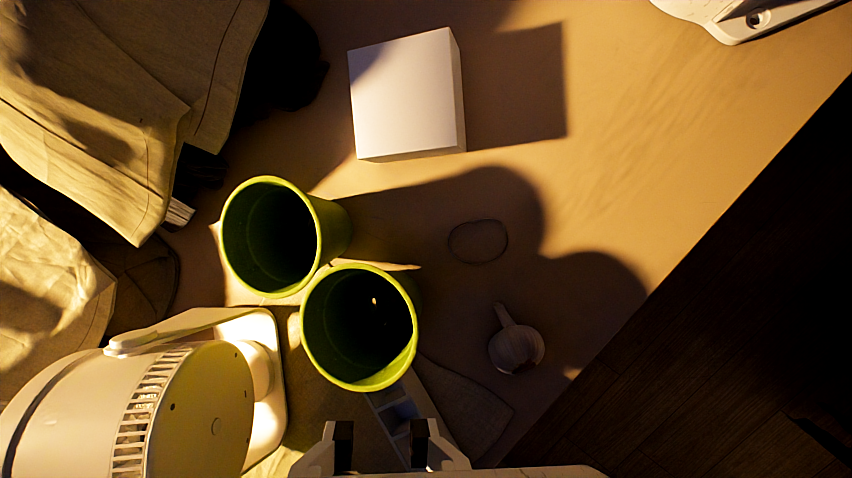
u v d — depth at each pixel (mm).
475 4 364
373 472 463
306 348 332
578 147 350
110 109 316
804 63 293
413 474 146
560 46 345
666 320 1078
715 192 321
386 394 439
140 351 349
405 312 416
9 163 525
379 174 415
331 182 435
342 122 422
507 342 345
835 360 968
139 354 348
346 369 340
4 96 305
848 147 912
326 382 468
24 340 438
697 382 1071
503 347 345
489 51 365
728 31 298
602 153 344
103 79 305
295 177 449
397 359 338
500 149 372
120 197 395
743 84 307
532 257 374
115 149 352
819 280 959
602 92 339
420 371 425
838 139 916
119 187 385
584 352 370
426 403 412
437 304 412
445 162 391
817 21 288
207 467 345
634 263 347
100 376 322
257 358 474
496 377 400
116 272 518
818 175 935
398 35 391
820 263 954
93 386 313
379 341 394
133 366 330
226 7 325
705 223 326
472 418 413
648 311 1089
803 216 954
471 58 371
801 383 996
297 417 490
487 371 403
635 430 1138
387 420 417
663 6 313
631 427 1141
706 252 1028
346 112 419
